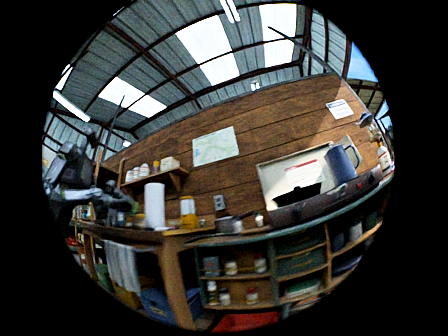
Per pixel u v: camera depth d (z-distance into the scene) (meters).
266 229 0.466
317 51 2.237
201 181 1.186
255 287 0.425
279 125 1.115
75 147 0.468
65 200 0.302
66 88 1.680
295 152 0.981
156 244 0.493
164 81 3.338
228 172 1.128
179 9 1.433
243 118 1.278
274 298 0.333
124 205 0.593
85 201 0.407
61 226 0.358
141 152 1.668
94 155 3.291
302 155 0.888
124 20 1.177
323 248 0.379
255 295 0.382
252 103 1.309
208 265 0.507
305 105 1.087
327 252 0.347
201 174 1.212
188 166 1.295
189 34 2.117
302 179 0.803
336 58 1.693
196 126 1.459
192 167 1.274
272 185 0.872
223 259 0.534
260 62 3.424
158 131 1.687
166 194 1.267
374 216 0.300
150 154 1.576
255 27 2.153
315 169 0.795
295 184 0.808
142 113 4.487
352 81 1.948
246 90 4.342
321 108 1.013
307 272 0.342
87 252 0.708
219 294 0.455
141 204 1.356
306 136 0.989
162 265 0.444
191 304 0.489
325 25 1.237
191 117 1.547
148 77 2.986
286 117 1.117
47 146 1.573
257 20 1.942
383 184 0.270
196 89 4.162
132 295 0.469
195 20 1.774
